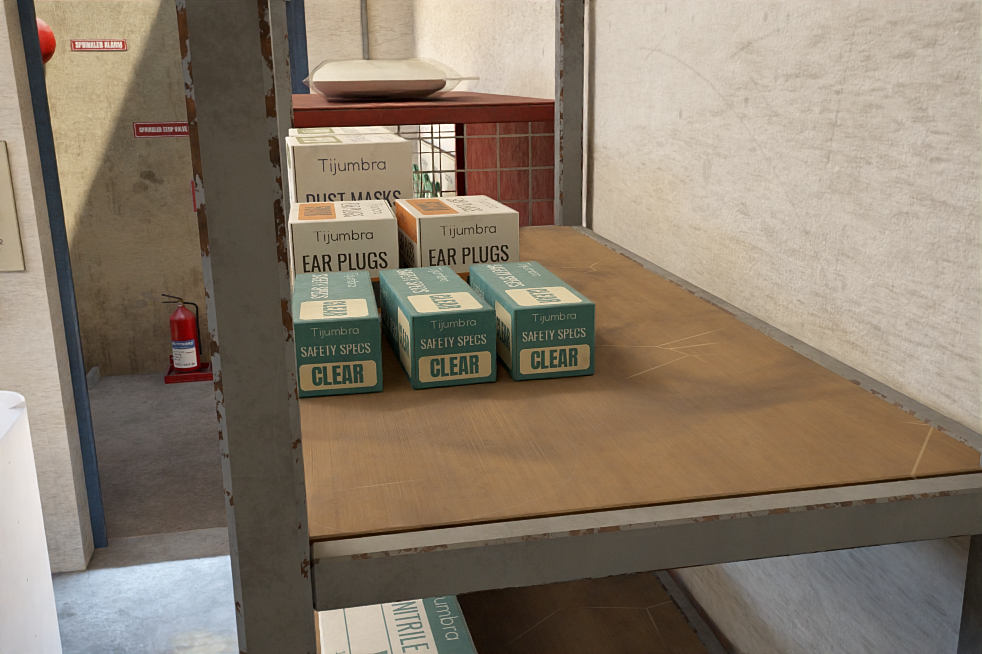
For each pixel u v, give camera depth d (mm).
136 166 5603
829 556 788
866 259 707
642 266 1085
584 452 556
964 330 607
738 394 650
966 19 588
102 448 4735
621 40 1205
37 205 3261
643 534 471
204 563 3598
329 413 627
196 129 376
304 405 644
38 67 3261
